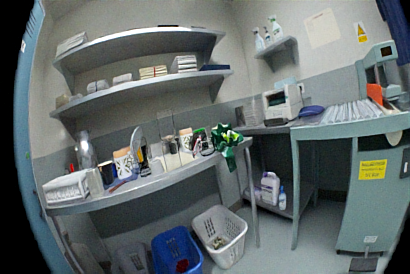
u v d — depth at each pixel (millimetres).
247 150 884
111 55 793
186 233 976
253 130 1142
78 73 662
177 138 983
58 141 506
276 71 1418
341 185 841
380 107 294
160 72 897
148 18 1092
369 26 366
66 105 428
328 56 851
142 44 896
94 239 593
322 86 973
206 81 1236
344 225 405
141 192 486
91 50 584
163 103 1161
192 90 1331
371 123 276
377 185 233
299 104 1026
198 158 735
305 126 636
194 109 1329
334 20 685
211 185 1365
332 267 359
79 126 684
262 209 1400
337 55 765
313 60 1001
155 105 1119
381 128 220
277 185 1115
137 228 895
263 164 1767
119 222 805
